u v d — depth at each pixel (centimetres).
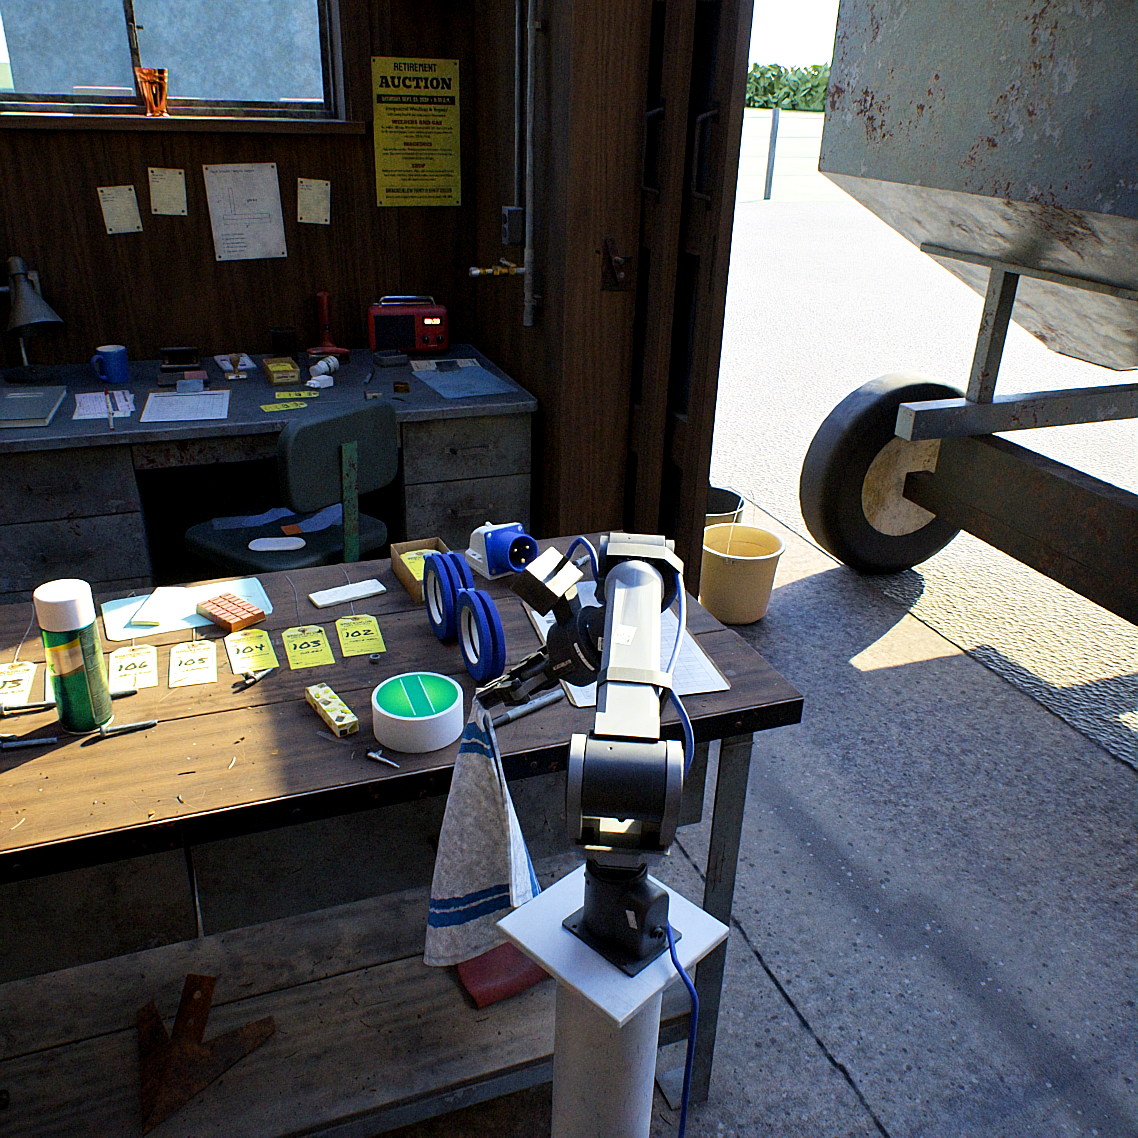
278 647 150.1
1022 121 244.3
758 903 224.4
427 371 326.5
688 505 293.3
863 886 230.2
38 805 116.6
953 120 264.8
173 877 124.9
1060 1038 194.9
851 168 305.2
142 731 130.1
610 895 103.8
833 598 359.9
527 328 313.8
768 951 212.1
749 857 237.7
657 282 277.7
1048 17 234.0
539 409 312.9
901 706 298.0
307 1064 159.4
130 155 306.7
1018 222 263.7
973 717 293.9
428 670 145.5
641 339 301.5
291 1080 156.8
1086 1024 198.0
